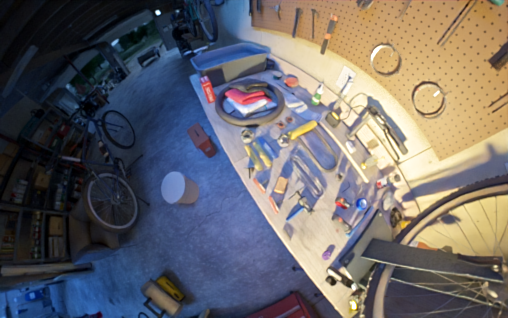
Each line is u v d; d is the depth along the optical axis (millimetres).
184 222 1077
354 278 219
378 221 306
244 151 450
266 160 427
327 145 451
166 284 626
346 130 489
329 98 527
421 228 134
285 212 361
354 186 393
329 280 229
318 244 310
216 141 1511
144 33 26440
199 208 1159
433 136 137
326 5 196
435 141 133
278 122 510
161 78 2529
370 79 294
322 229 332
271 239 1049
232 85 522
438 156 130
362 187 385
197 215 1125
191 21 677
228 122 492
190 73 2432
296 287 789
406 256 108
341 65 369
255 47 650
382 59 194
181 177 963
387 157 360
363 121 363
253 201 1216
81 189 860
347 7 151
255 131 489
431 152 162
